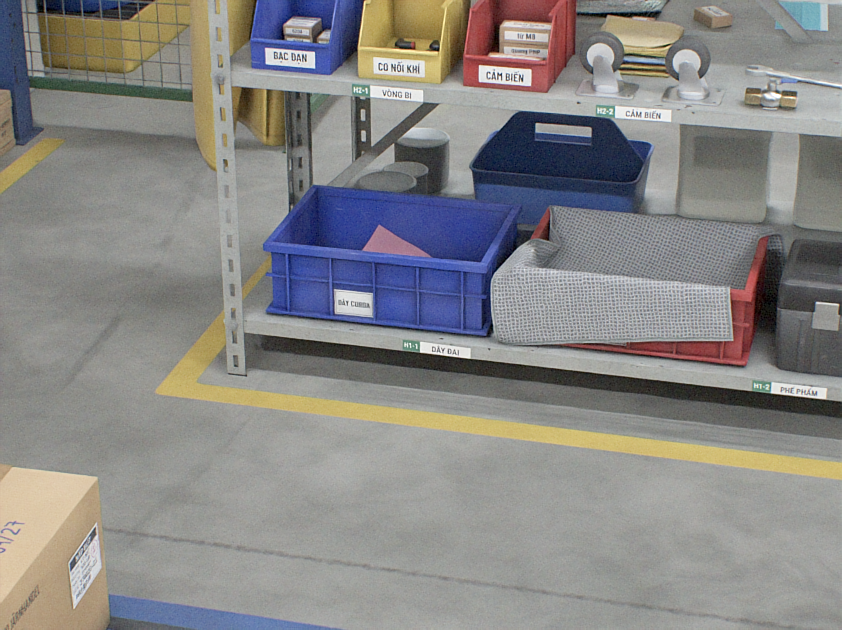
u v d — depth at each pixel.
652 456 3.574
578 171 4.262
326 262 3.762
